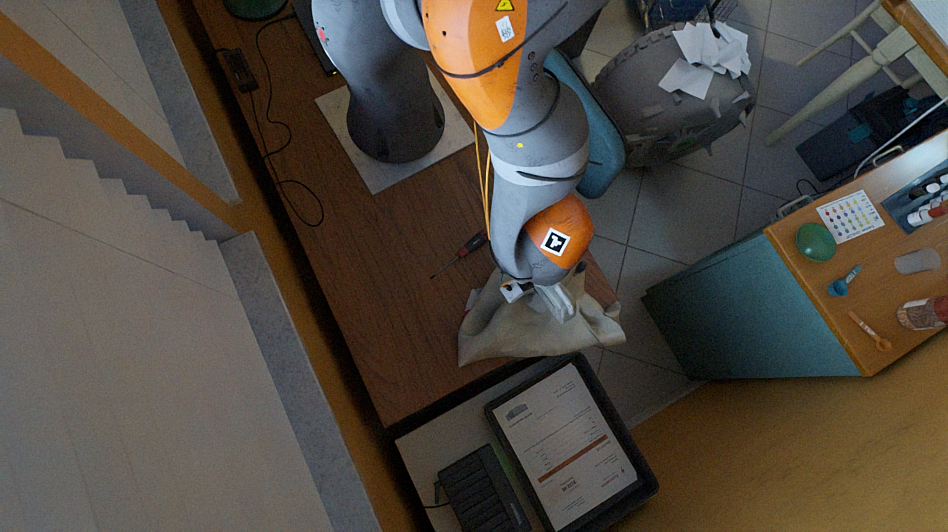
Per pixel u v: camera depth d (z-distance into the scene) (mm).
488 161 694
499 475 968
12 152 363
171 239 574
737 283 1299
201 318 552
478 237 1052
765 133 2135
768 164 2090
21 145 369
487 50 433
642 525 961
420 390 976
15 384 275
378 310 1014
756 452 1009
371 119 992
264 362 674
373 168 1095
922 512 618
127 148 490
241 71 1109
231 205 786
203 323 550
